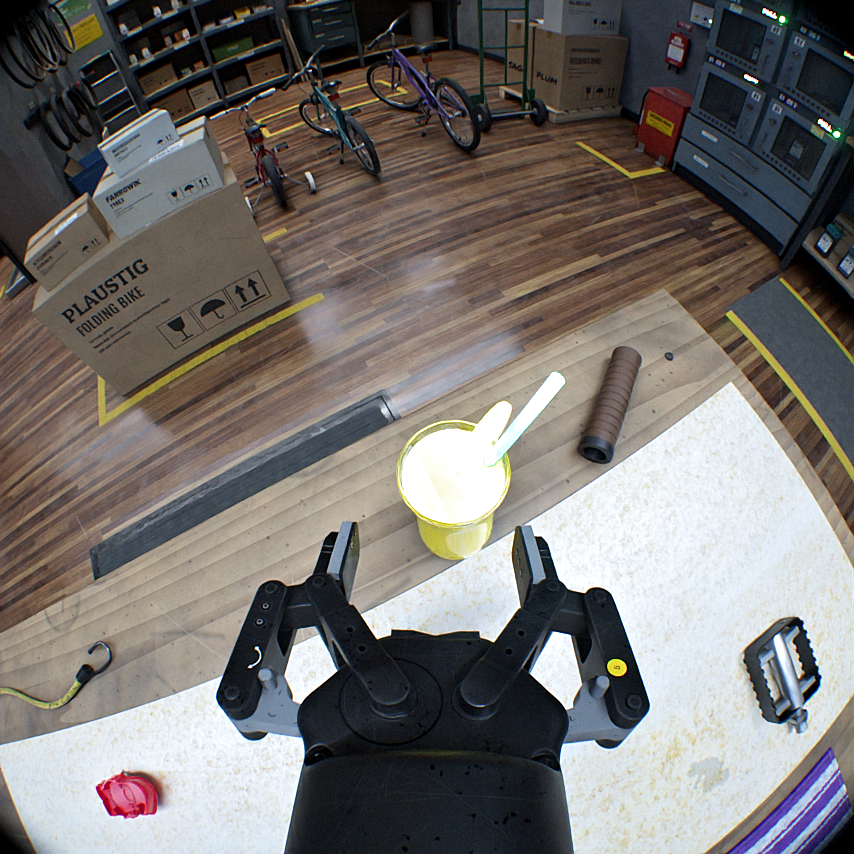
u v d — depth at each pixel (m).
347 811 0.062
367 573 0.348
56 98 1.514
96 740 0.273
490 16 2.754
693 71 1.653
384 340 1.543
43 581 1.206
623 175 1.996
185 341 1.556
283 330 1.618
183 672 0.313
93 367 1.363
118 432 1.485
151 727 0.285
